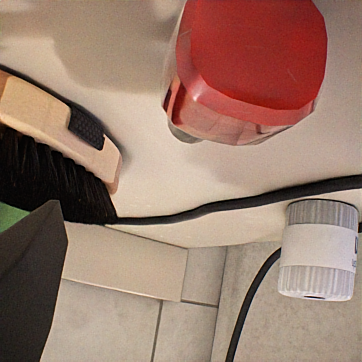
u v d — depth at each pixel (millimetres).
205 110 85
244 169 210
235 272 480
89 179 181
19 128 149
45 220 63
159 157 213
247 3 82
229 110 82
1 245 56
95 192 178
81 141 173
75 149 169
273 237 343
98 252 404
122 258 416
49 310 66
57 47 132
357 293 343
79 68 143
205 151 196
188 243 428
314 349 360
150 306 442
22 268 54
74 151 169
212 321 480
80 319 401
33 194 174
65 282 399
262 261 450
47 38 128
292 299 400
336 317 352
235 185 235
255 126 86
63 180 157
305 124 155
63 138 163
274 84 81
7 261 52
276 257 314
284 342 391
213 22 80
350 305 345
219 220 317
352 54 111
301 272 223
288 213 245
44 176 154
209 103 82
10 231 59
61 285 397
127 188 275
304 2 84
